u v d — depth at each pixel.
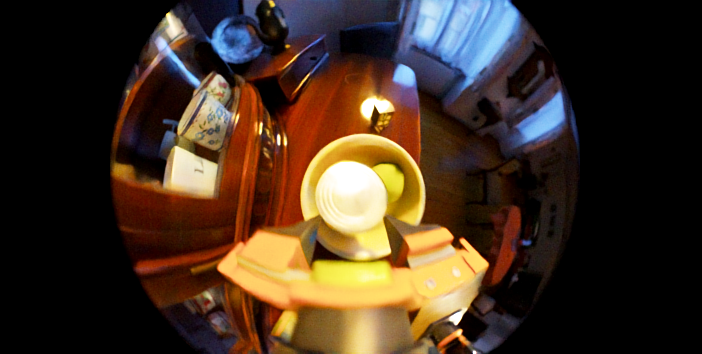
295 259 0.060
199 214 0.059
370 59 0.347
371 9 0.506
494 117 0.767
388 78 0.315
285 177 0.228
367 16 0.602
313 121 0.272
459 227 1.105
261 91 0.237
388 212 0.219
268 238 0.068
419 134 0.261
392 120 0.272
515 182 1.179
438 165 1.325
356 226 0.104
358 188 0.122
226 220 0.098
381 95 0.293
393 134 0.262
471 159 1.347
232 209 0.110
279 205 0.213
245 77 0.196
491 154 1.377
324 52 0.319
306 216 0.144
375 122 0.222
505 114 0.671
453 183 1.262
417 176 0.157
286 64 0.194
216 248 0.073
